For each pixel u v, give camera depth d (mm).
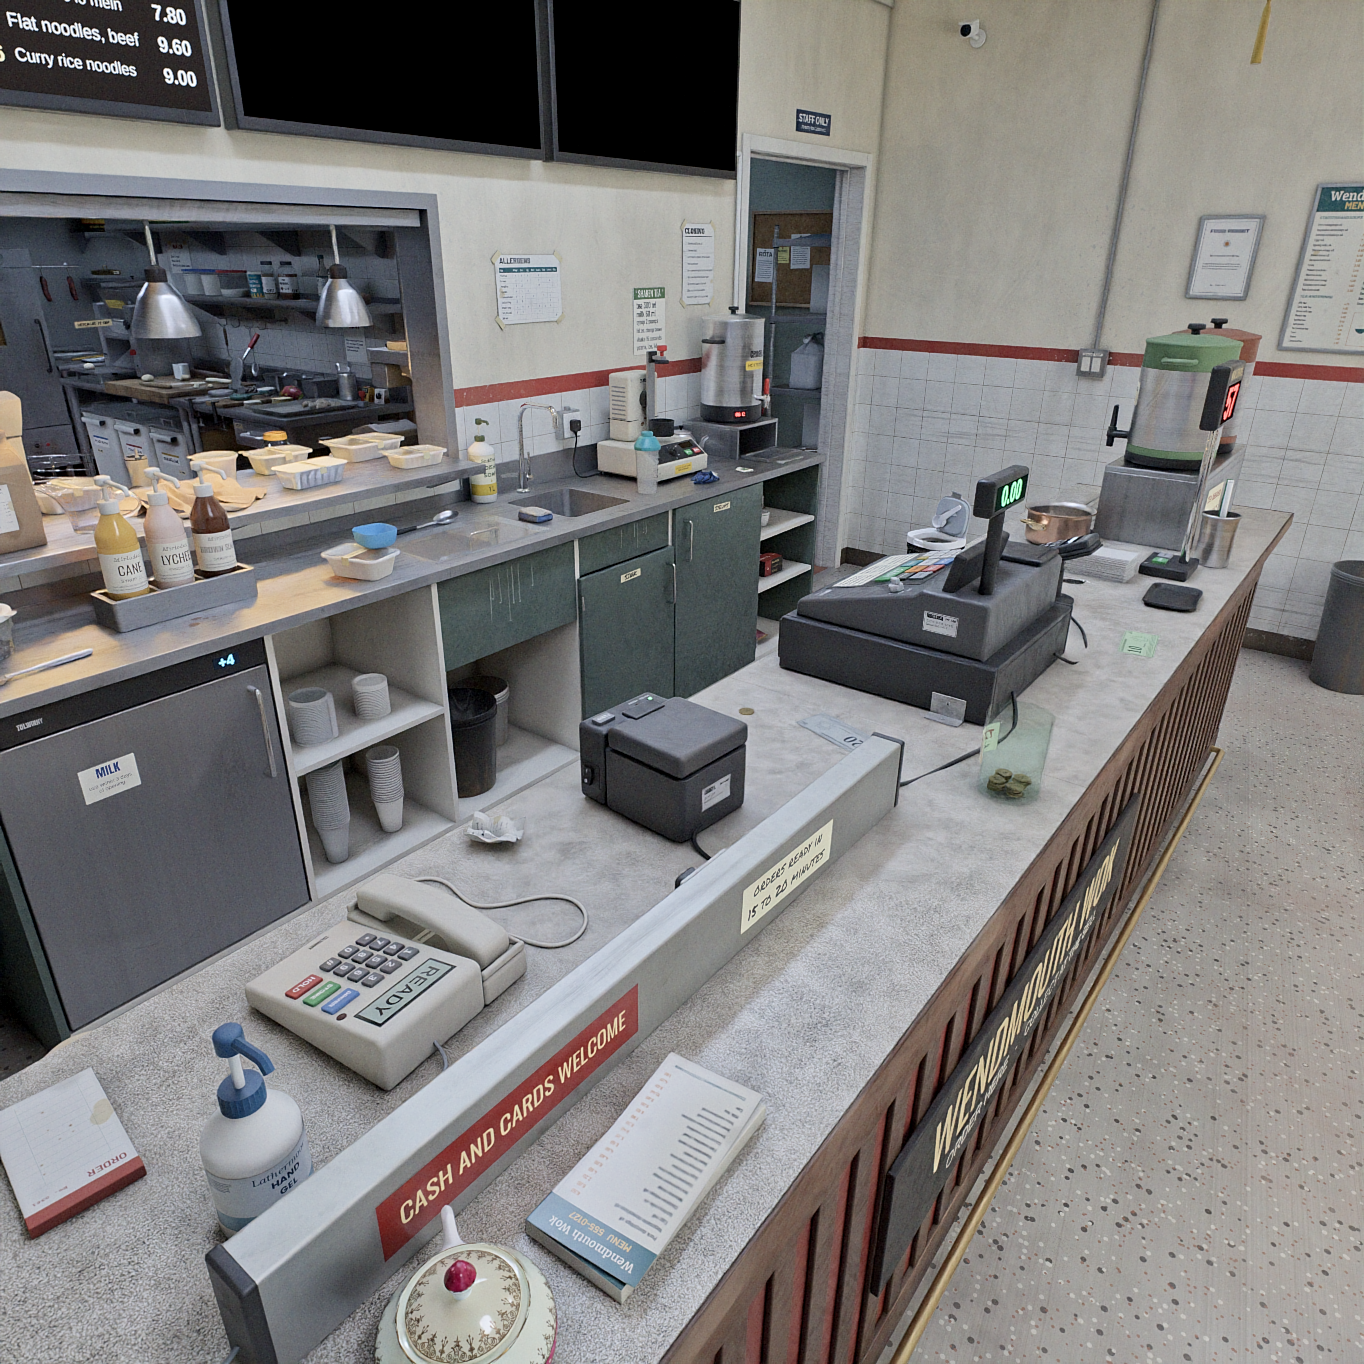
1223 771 3397
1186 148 3992
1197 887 2774
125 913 2095
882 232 4874
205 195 2339
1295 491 4146
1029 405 4707
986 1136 1735
